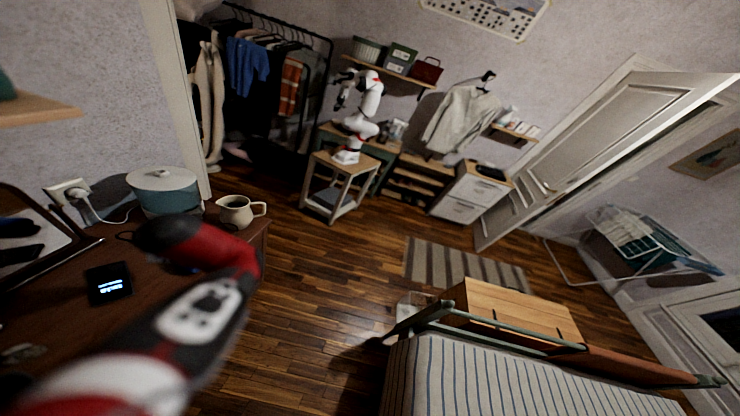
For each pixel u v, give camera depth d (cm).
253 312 139.5
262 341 129.1
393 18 182.7
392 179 273.1
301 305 151.2
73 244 65.6
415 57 198.3
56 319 54.9
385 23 185.7
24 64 48.8
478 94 195.2
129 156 78.0
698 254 204.6
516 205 227.2
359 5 180.5
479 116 205.7
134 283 65.6
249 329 131.9
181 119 90.0
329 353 133.9
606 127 175.0
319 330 142.2
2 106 39.6
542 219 305.8
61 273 62.4
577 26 168.4
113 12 57.1
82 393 13.9
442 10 174.5
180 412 99.8
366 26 189.2
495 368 104.6
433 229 262.4
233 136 236.6
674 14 156.4
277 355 126.0
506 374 103.9
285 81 174.6
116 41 60.3
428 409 85.5
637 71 176.2
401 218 261.4
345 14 185.9
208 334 21.8
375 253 207.0
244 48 162.2
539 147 235.7
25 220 54.5
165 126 84.3
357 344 142.2
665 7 154.9
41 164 59.0
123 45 62.0
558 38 174.8
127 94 68.5
